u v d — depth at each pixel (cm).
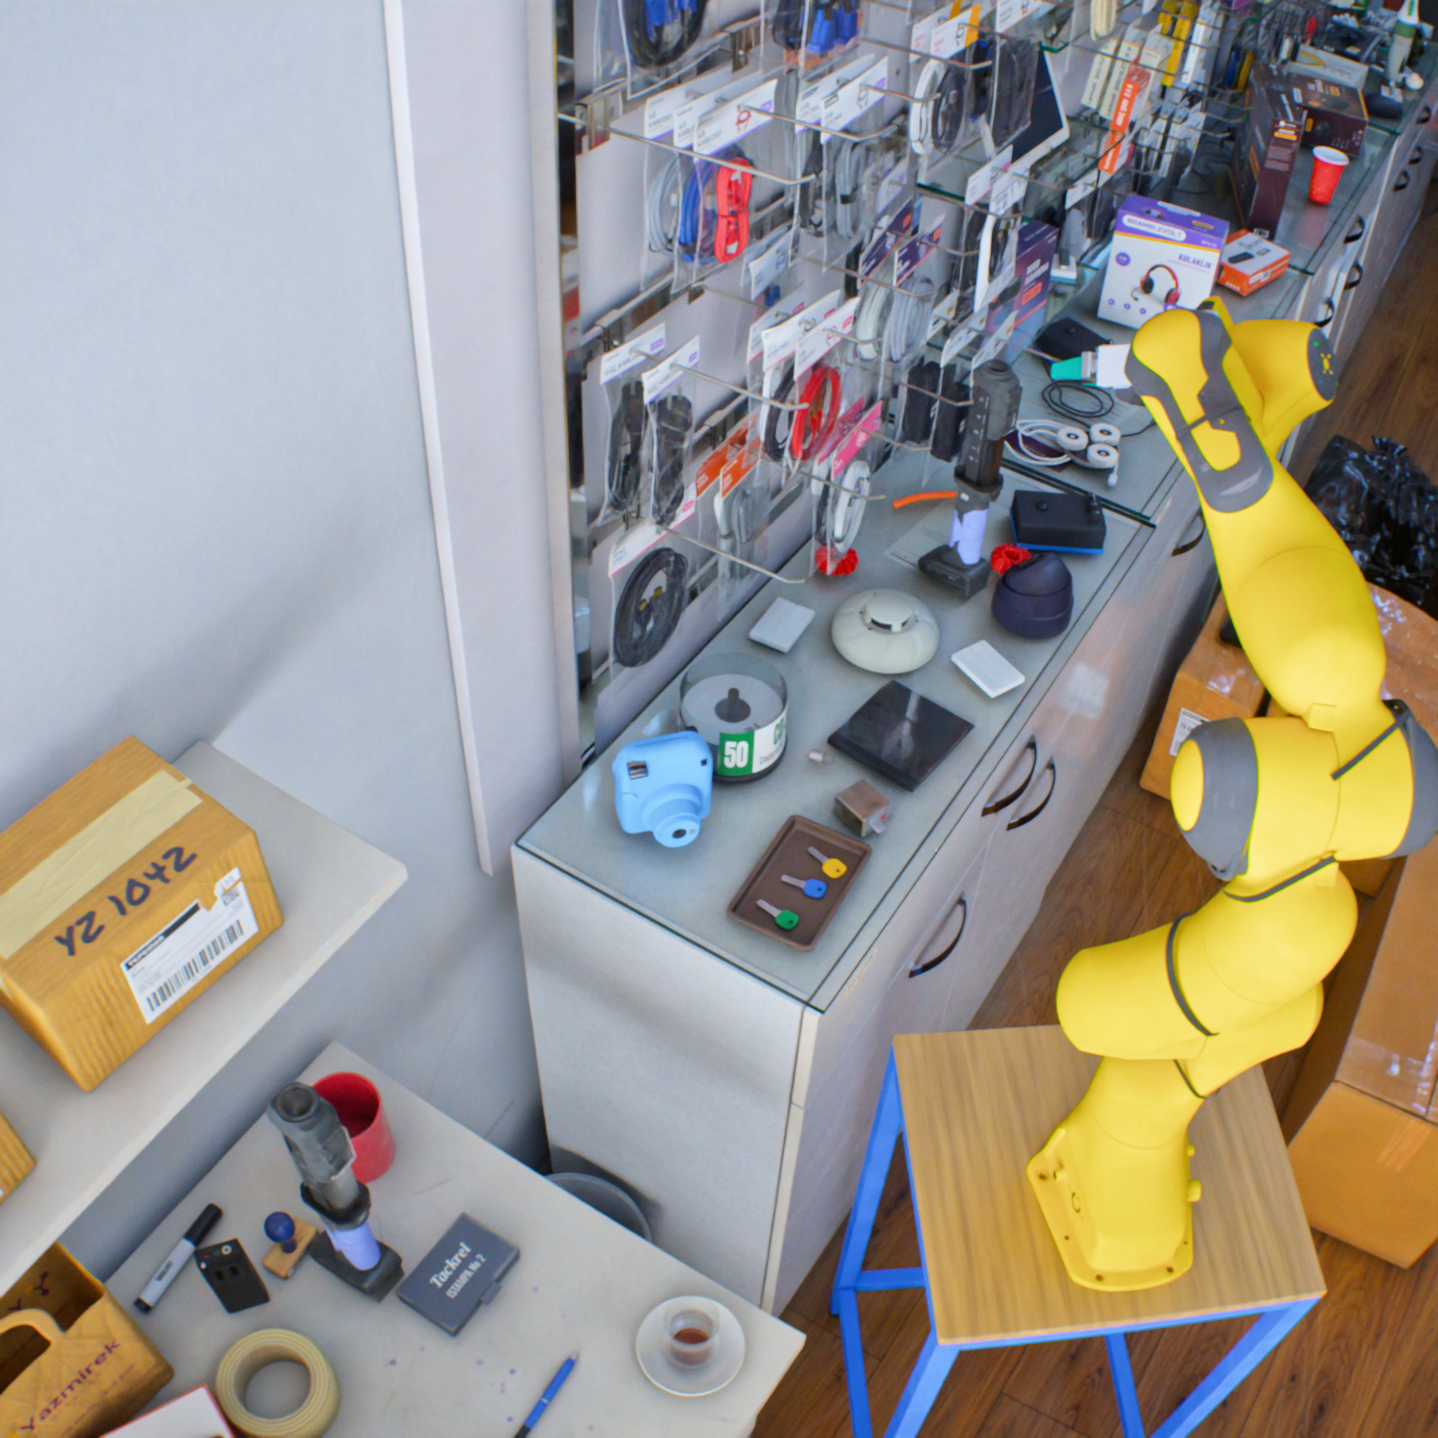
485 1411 128.9
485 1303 135.0
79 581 101.1
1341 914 105.9
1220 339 122.0
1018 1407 215.7
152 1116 95.3
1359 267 333.1
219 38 90.3
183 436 104.5
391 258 116.3
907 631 188.2
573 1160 216.9
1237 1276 147.1
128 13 82.8
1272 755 103.7
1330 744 104.0
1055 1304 145.0
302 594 124.9
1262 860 105.7
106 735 110.0
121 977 94.0
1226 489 112.7
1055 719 205.0
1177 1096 136.4
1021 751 191.7
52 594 99.2
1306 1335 223.6
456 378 127.9
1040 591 190.3
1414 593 313.6
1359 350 446.8
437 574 141.9
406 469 130.5
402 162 110.9
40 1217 89.0
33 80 79.1
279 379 111.1
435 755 155.5
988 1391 217.6
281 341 109.4
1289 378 126.9
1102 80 228.8
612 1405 130.2
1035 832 233.1
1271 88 276.3
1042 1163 155.8
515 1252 138.9
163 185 92.2
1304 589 105.5
